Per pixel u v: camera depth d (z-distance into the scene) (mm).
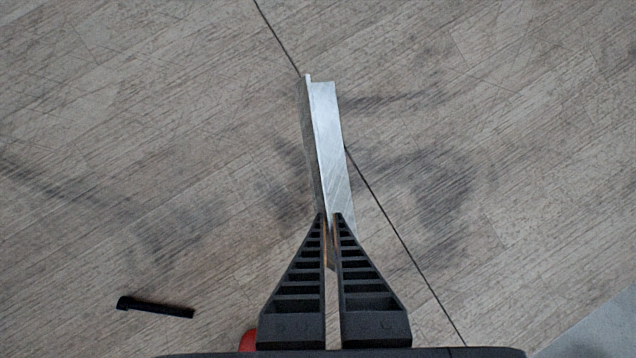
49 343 283
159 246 290
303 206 303
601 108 333
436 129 315
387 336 131
